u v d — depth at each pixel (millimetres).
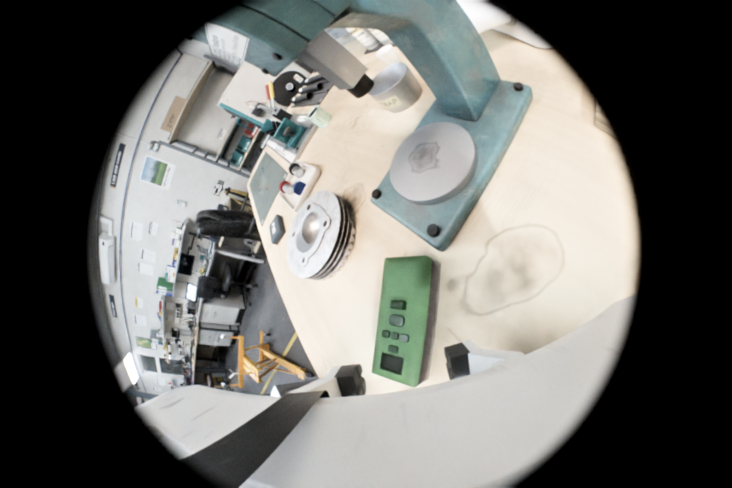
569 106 119
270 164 696
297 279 377
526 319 137
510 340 142
